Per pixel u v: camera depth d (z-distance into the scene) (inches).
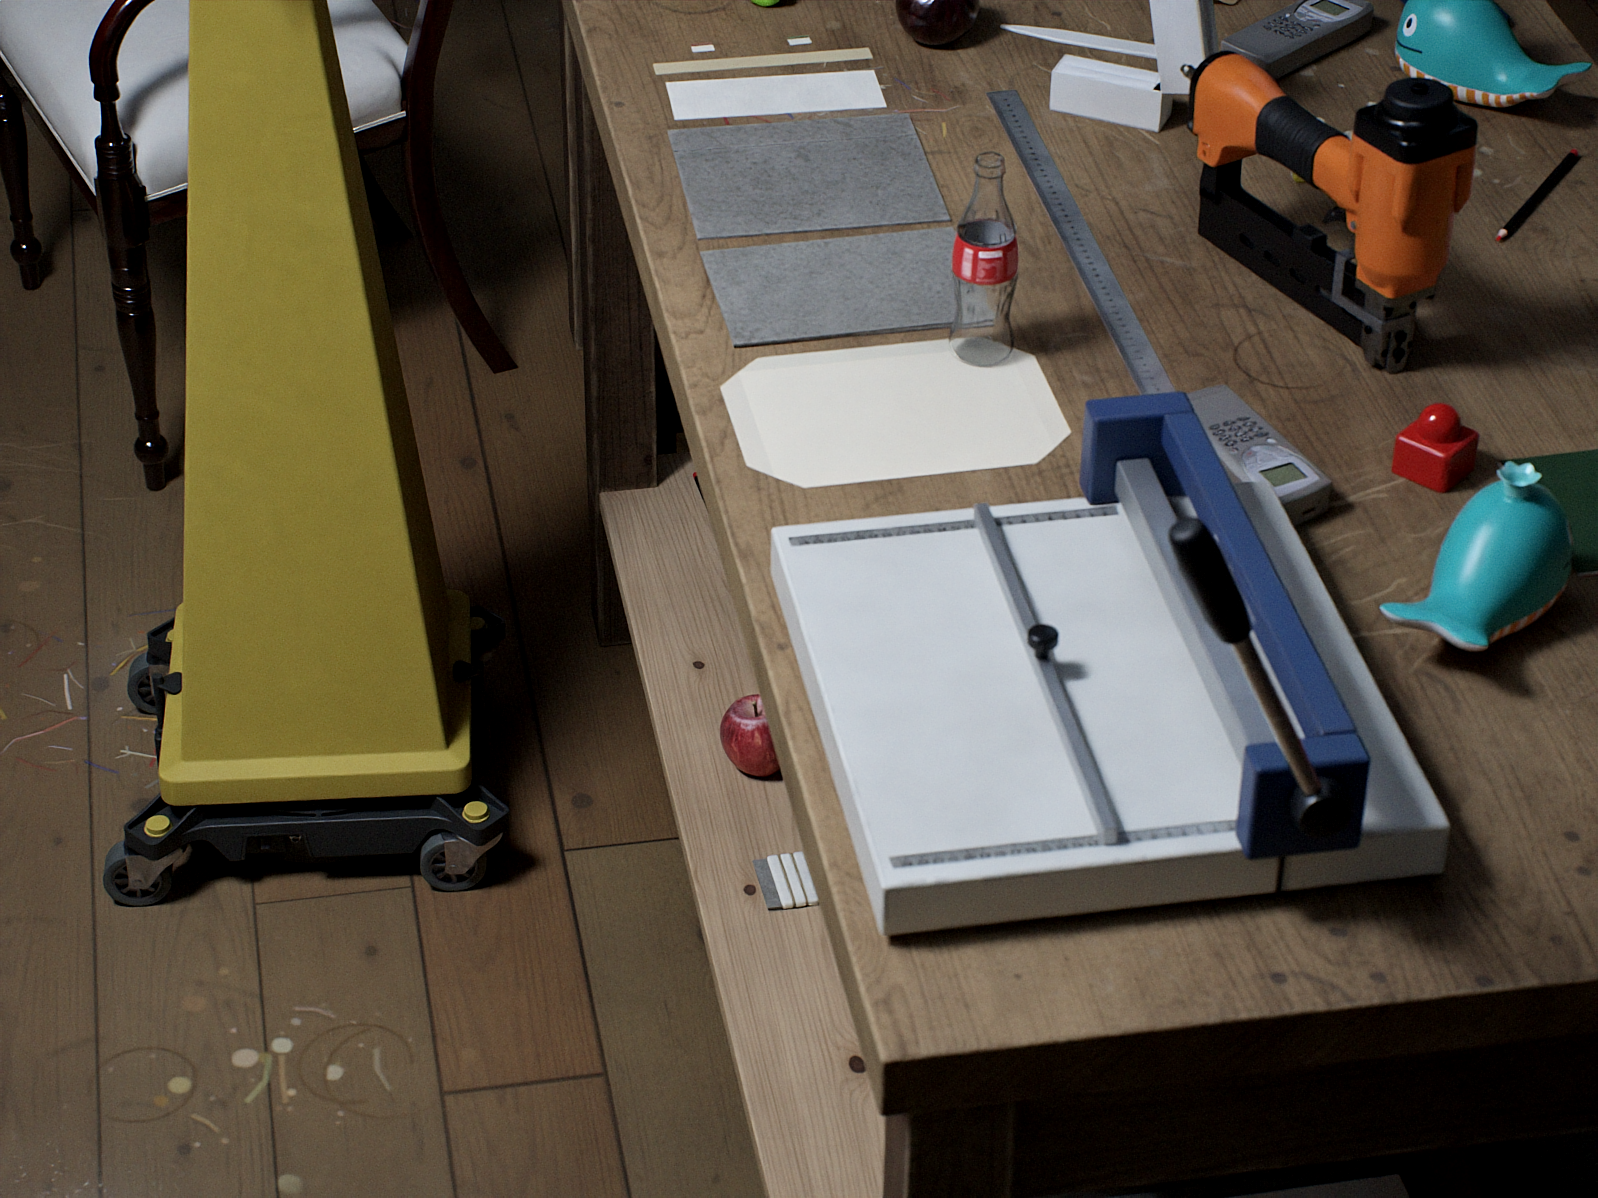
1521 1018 85.71
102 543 159.37
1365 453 104.02
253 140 123.83
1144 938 86.25
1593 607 97.79
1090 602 94.40
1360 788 84.81
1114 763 88.73
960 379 107.12
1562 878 88.31
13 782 145.31
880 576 95.28
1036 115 121.07
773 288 111.08
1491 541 95.21
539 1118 129.57
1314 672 87.07
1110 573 95.51
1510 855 89.02
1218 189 112.55
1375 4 128.15
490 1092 130.66
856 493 102.04
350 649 134.85
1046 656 91.33
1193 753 89.10
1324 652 92.67
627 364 144.87
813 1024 121.73
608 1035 133.23
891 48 125.06
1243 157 111.91
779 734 93.99
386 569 133.16
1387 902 87.47
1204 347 108.81
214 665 134.72
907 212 115.32
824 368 107.55
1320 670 87.14
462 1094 130.56
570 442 166.63
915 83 122.92
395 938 137.62
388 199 185.42
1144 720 90.19
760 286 111.17
